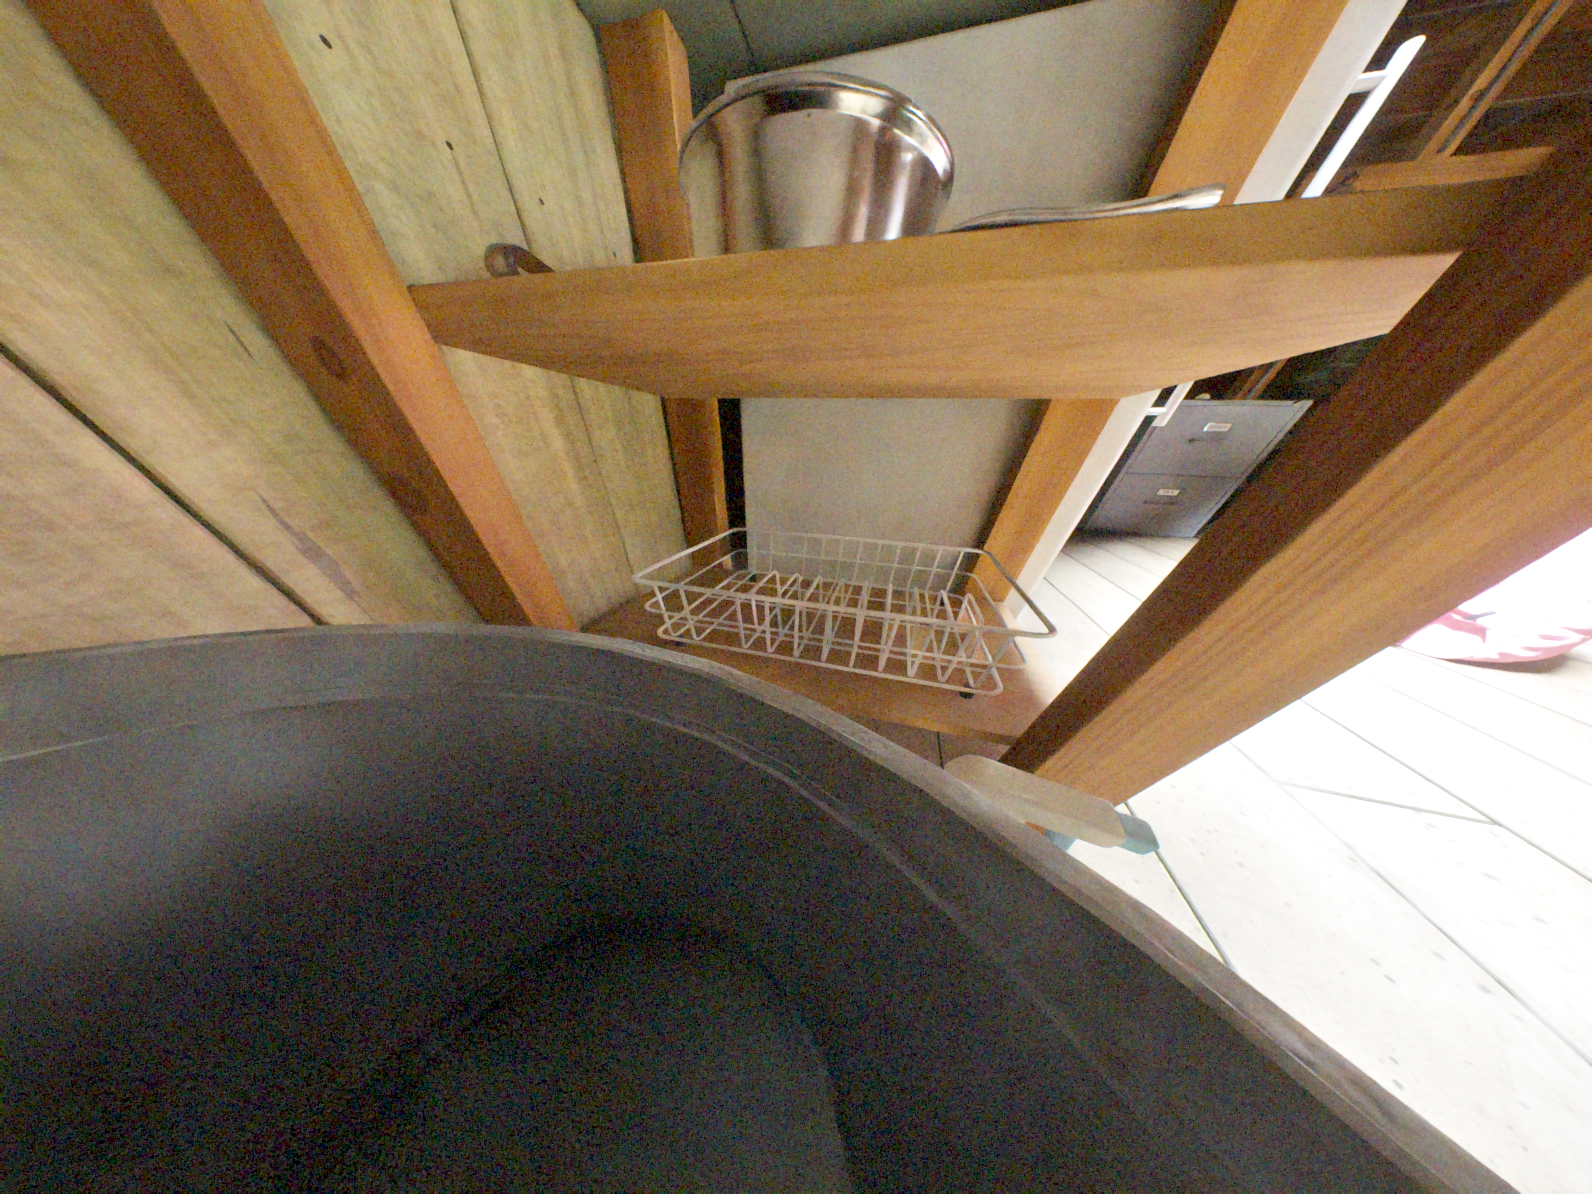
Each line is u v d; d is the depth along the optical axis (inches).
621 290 6.53
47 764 2.86
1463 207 3.93
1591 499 4.10
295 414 8.24
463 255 10.45
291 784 3.80
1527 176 3.76
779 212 7.12
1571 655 26.91
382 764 4.04
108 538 6.57
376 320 7.17
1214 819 13.53
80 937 3.47
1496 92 42.88
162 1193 4.57
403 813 4.59
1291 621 5.77
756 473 22.86
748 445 21.85
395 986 6.22
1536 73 64.87
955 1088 2.69
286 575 8.65
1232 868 11.91
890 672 14.60
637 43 12.18
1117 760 8.86
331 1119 6.10
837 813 2.53
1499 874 12.05
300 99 5.83
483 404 11.79
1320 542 5.01
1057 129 12.13
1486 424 3.95
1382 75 10.88
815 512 23.50
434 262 9.89
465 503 9.41
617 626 17.50
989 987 2.02
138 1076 4.15
